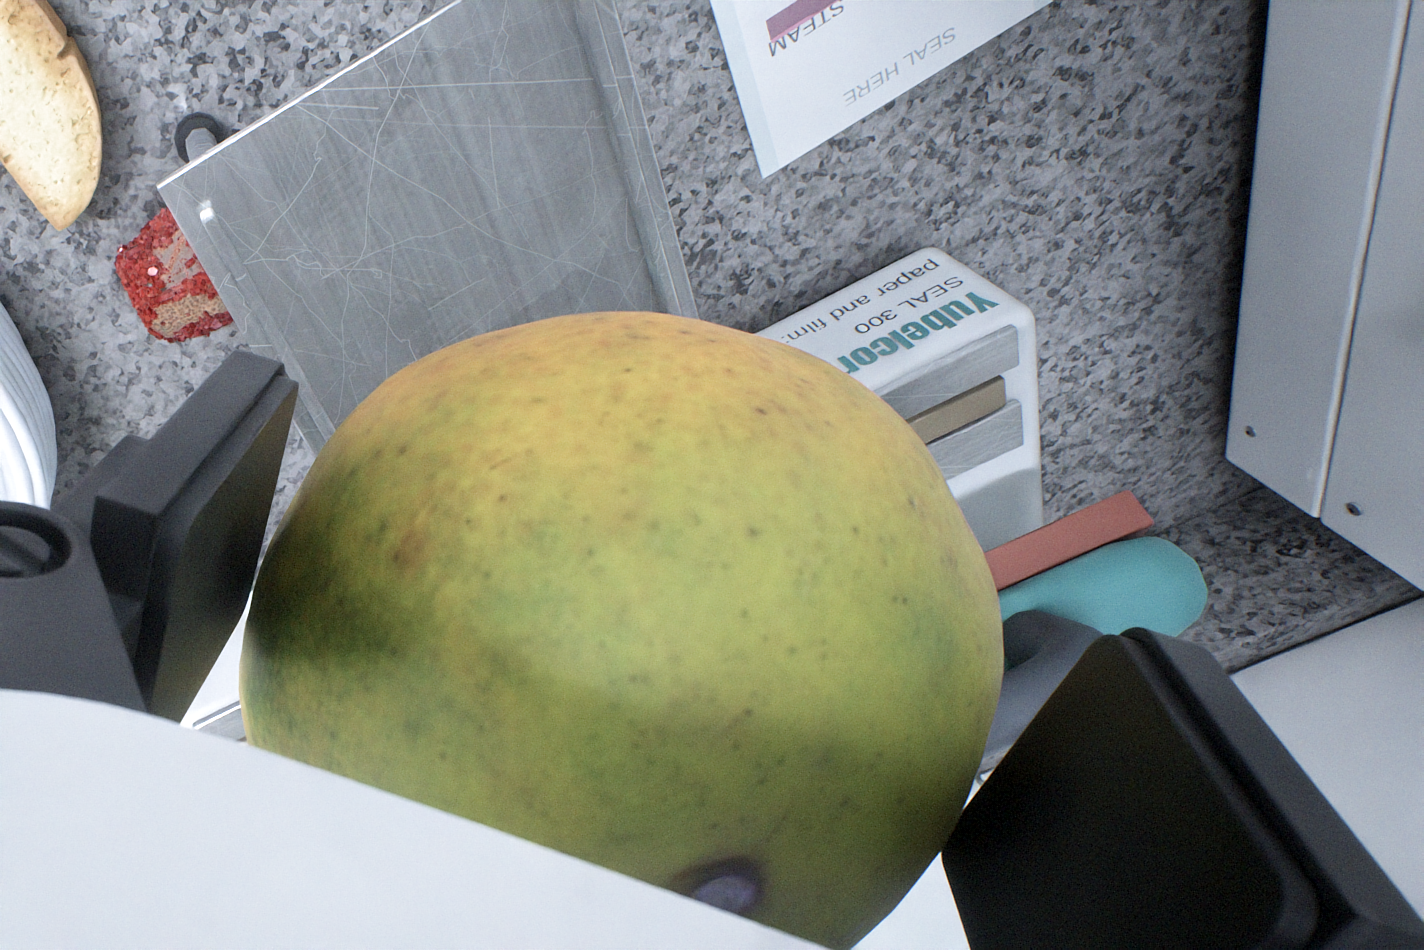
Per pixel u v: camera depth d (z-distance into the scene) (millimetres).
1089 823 98
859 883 105
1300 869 78
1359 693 460
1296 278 404
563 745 95
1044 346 453
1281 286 412
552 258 328
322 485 117
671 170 388
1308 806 82
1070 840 100
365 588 106
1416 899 410
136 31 339
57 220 352
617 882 55
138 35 340
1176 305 449
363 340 337
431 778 102
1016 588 332
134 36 340
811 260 416
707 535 93
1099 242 426
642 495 95
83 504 99
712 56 365
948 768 103
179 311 375
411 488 104
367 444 112
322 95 291
